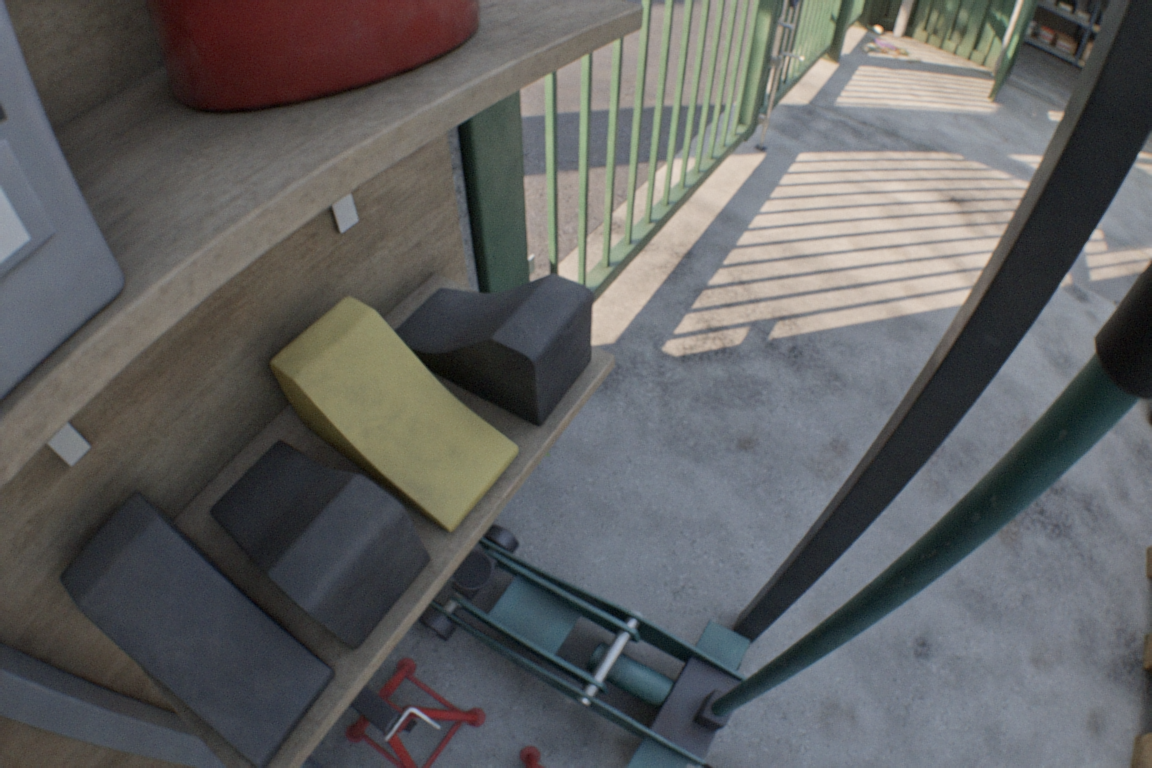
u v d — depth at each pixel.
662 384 1.357
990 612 0.990
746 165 2.035
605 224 1.324
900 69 3.014
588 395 0.584
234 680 0.350
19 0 0.188
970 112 2.691
